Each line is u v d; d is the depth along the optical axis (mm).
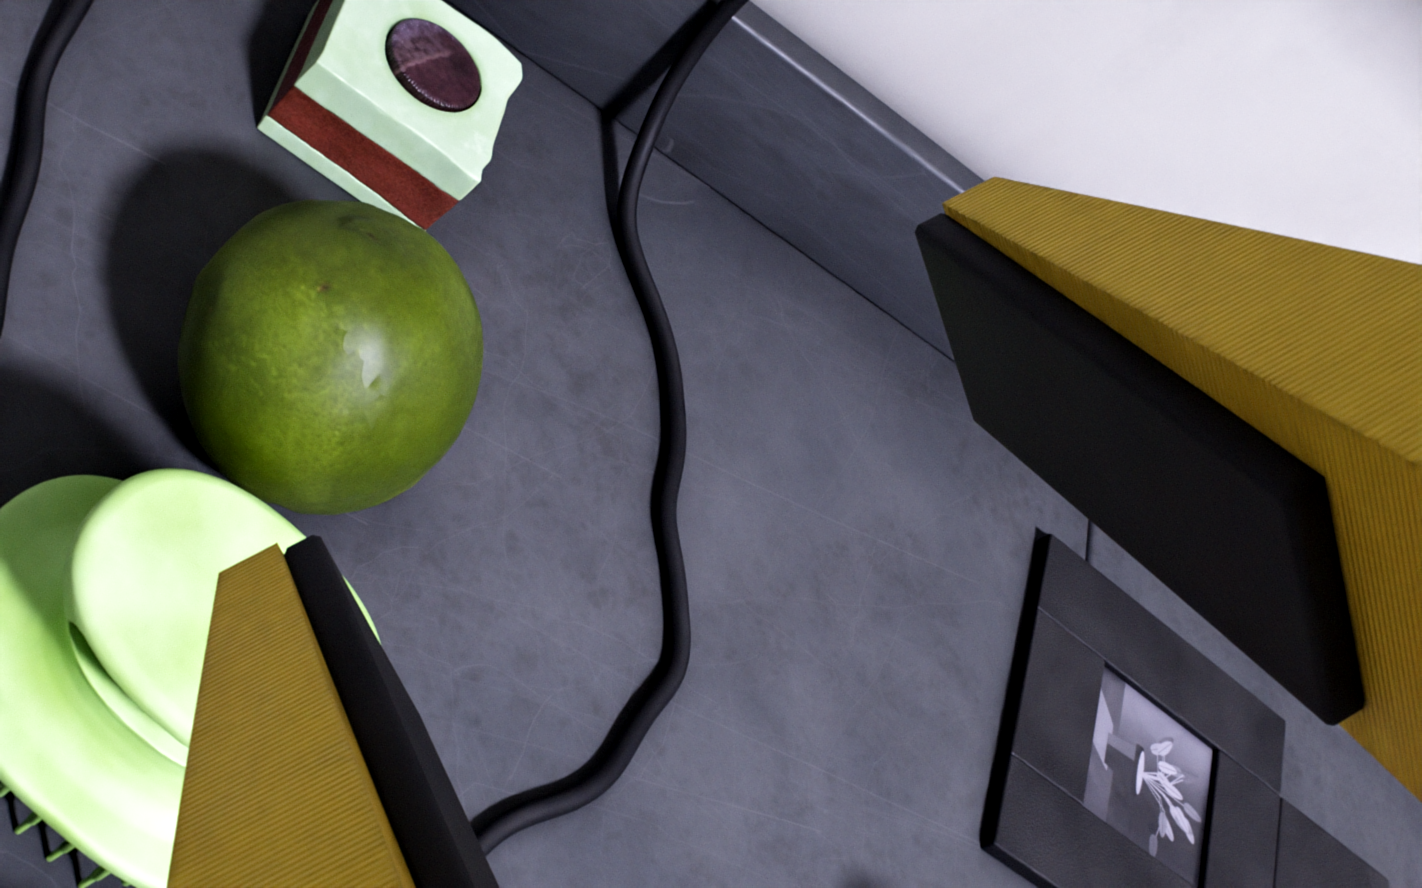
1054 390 92
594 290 575
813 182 617
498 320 545
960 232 98
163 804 380
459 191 518
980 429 664
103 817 374
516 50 598
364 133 511
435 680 480
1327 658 78
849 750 559
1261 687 705
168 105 504
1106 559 678
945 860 564
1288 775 692
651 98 602
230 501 379
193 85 512
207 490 377
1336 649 78
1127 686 649
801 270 640
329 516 481
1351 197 602
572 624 515
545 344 553
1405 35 552
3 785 383
